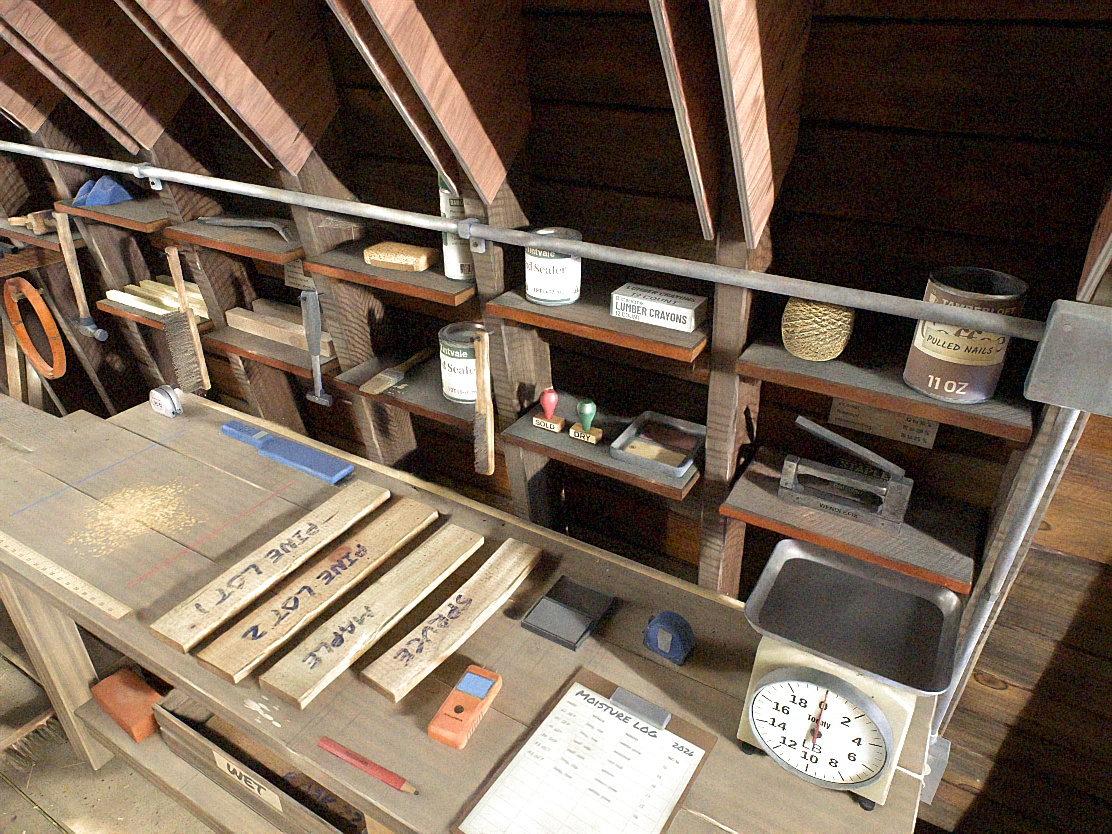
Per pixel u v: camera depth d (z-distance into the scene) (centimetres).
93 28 131.5
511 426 132.1
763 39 74.0
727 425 111.9
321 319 165.3
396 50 86.7
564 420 130.7
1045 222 87.0
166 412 185.6
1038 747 135.3
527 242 106.9
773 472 119.8
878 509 106.8
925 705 111.7
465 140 101.4
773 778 101.0
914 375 90.6
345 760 102.5
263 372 185.2
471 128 101.8
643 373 132.7
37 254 206.2
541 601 128.4
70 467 166.3
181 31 104.7
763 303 107.3
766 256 101.9
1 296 239.1
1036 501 90.5
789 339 97.7
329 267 131.7
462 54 96.4
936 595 97.6
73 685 181.0
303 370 152.3
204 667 116.5
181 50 106.2
